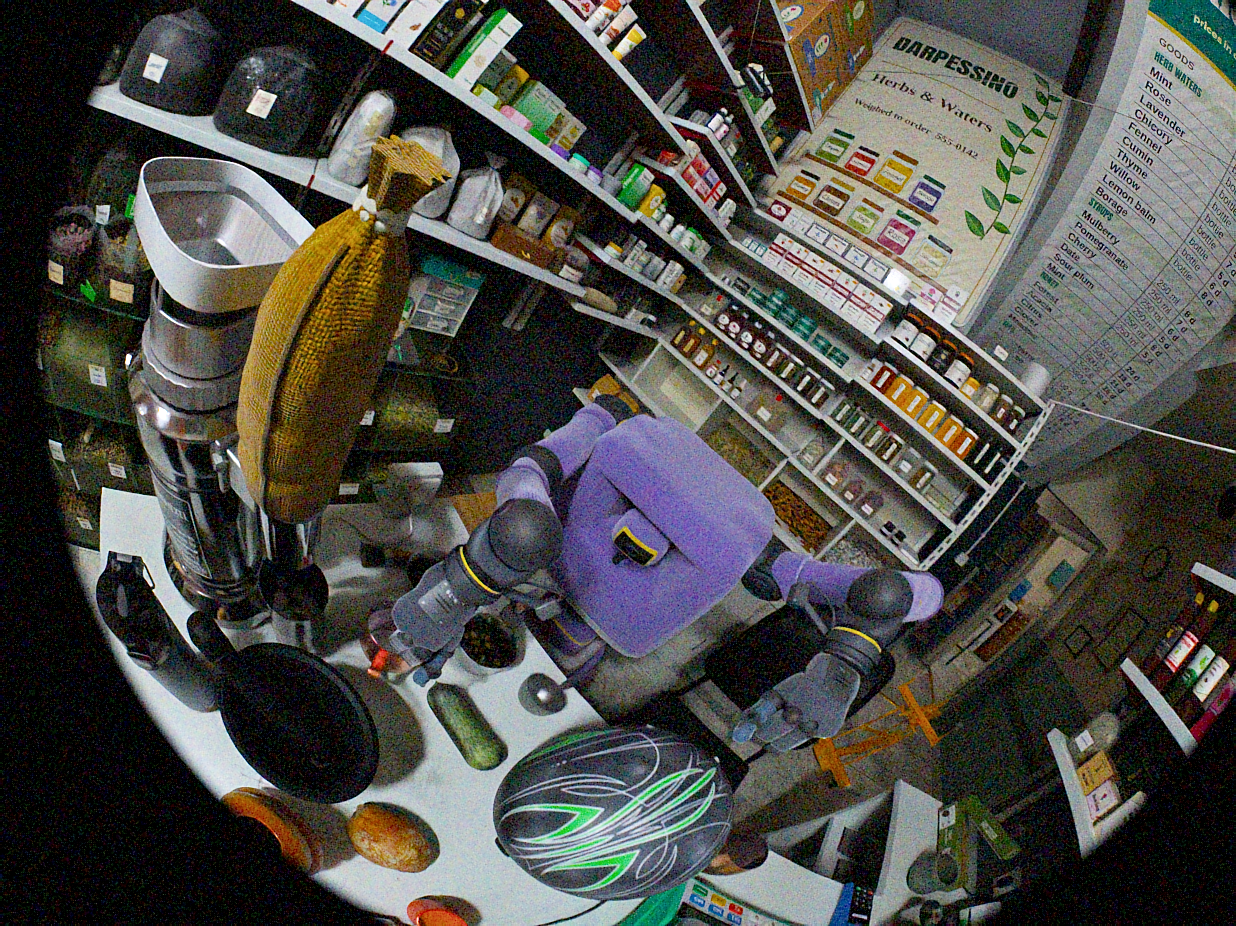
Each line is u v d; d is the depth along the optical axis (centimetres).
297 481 13.5
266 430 10.5
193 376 12.2
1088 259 102.4
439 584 26.9
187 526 11.9
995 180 152.2
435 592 26.3
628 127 134.6
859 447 145.1
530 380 187.1
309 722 12.4
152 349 8.9
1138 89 44.2
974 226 156.8
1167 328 75.8
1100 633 103.4
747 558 64.1
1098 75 65.3
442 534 59.1
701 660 153.8
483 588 27.4
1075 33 89.3
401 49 48.3
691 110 148.7
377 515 51.2
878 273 154.1
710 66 113.6
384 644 33.0
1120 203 76.8
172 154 24.5
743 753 120.1
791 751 129.6
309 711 15.2
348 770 11.2
